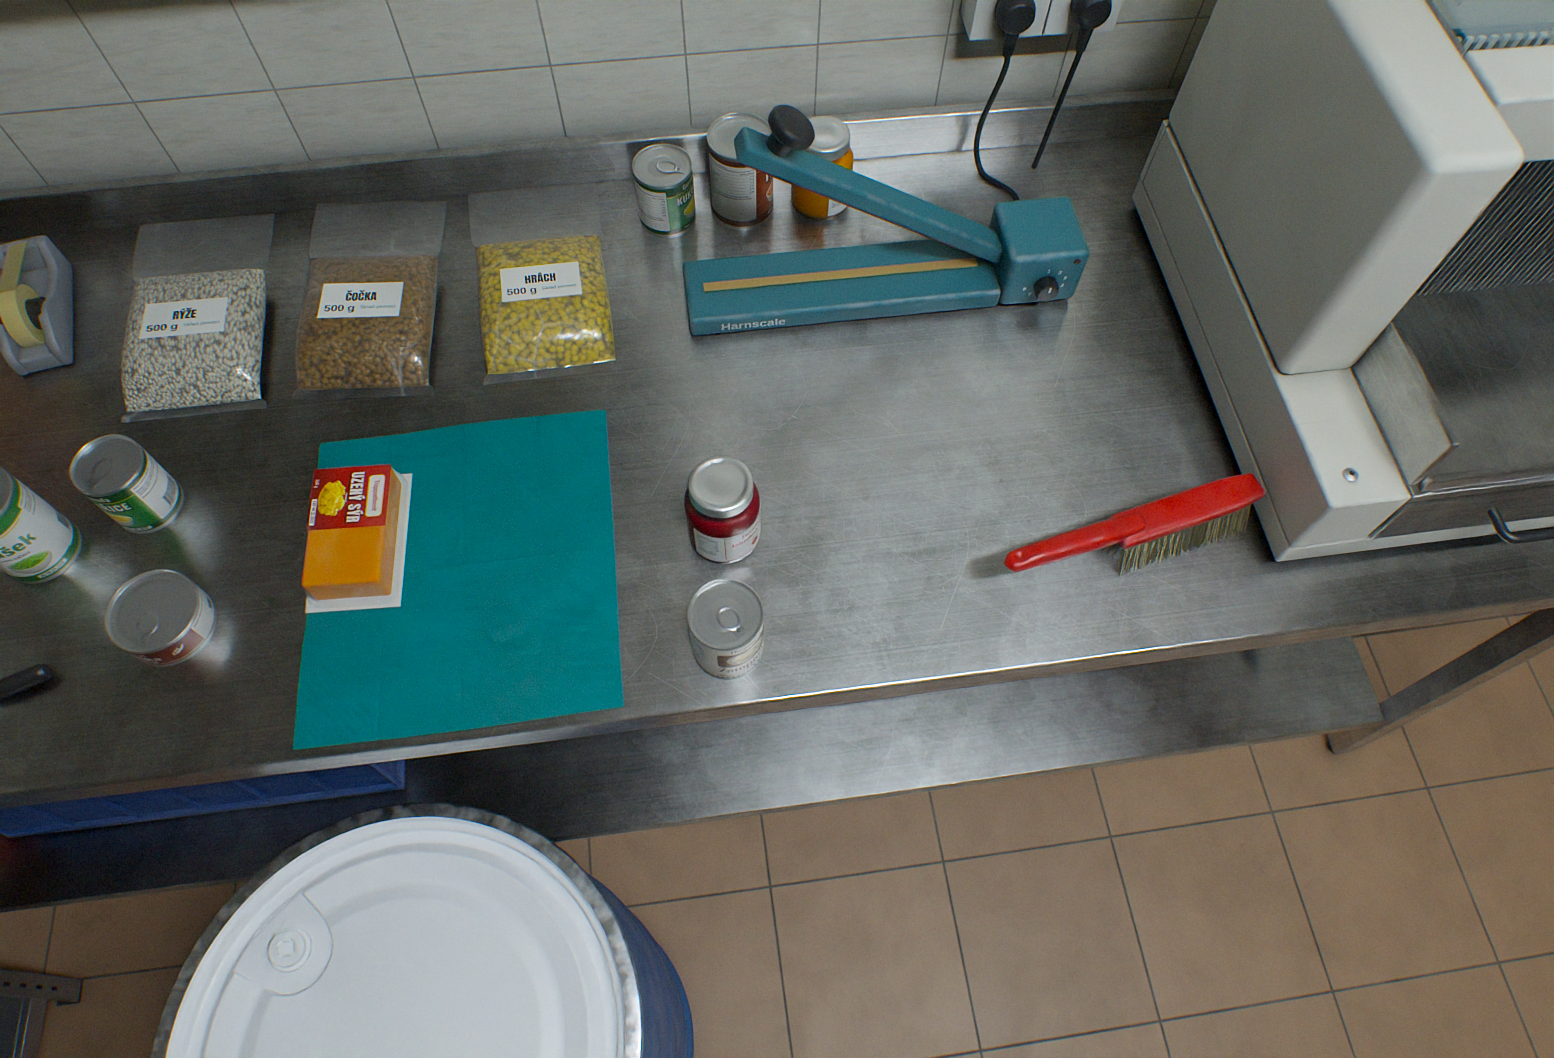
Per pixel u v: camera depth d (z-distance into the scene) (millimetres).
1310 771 1850
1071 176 1277
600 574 1015
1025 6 1063
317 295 1109
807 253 1166
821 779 1625
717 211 1216
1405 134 769
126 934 1685
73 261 1187
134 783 922
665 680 968
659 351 1142
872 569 1025
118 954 1671
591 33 1105
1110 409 1118
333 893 1021
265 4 1023
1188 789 1831
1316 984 1685
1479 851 1788
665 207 1174
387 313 1097
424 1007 973
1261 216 973
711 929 1710
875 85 1219
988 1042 1638
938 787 1636
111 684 955
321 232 1213
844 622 998
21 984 1508
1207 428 1109
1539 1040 1650
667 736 1652
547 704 954
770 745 1648
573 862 1031
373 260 1143
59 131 1115
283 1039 957
